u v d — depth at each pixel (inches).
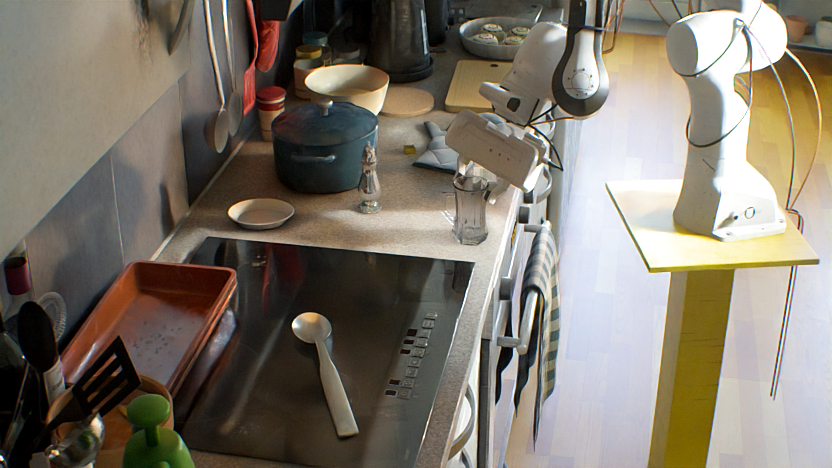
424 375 69.07
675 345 90.15
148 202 79.51
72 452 49.59
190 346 67.26
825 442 122.73
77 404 54.68
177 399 66.75
